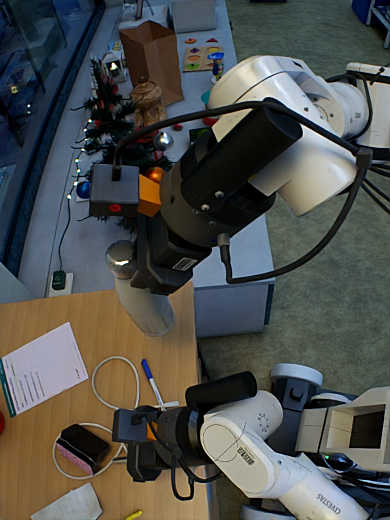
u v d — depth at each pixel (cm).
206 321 144.4
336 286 169.4
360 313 164.4
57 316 80.6
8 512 63.9
